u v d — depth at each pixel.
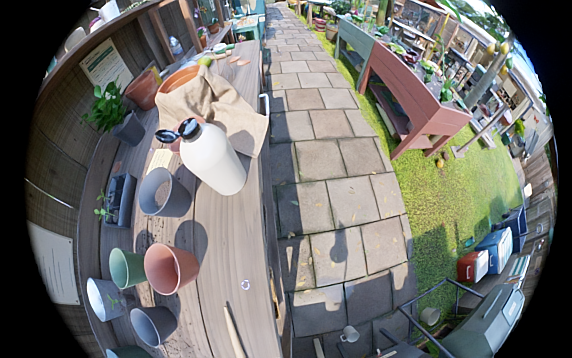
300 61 1.993
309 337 0.787
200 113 0.317
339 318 0.844
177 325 0.179
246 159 0.318
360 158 1.332
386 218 1.142
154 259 0.187
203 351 0.161
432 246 1.005
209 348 0.168
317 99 1.622
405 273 0.941
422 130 0.884
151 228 0.257
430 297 0.810
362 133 1.442
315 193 1.210
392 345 0.679
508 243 0.482
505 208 1.023
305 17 3.498
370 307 0.860
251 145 0.328
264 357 0.169
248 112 0.338
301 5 3.518
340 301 0.898
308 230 1.105
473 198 1.145
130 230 0.250
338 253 1.038
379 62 1.104
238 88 0.414
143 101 0.364
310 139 1.403
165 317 0.163
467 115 0.663
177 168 0.312
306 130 1.444
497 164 1.368
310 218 1.138
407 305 0.825
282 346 0.474
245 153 0.312
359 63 1.734
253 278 0.233
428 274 0.910
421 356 0.276
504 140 1.576
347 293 0.920
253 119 0.347
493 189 1.185
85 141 0.209
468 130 1.618
